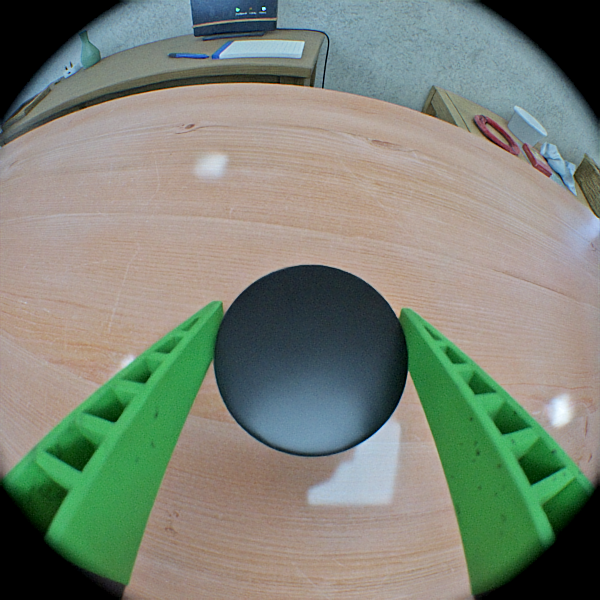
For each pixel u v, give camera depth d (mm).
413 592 75
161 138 173
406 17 328
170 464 100
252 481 101
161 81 304
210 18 305
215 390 114
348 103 205
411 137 193
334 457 108
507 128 466
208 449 105
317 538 92
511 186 190
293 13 371
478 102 498
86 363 111
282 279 96
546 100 361
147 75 286
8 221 139
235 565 82
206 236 141
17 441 83
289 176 161
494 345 131
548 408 118
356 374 86
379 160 175
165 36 402
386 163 174
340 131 184
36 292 121
